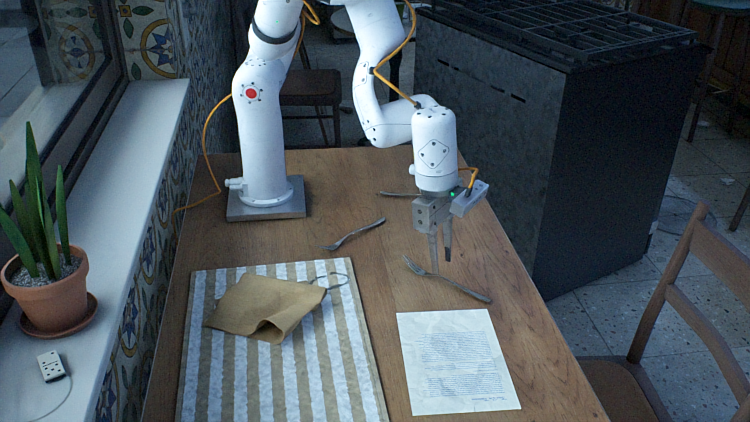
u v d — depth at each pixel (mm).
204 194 1525
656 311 1406
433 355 1080
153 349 1238
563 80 1855
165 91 1607
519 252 2239
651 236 2566
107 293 924
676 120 2259
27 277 820
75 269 842
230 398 985
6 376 781
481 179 2316
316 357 1065
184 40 1794
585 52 1853
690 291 2450
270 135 1377
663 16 4719
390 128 1099
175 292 1209
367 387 1011
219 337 1101
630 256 2524
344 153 1725
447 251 1235
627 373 1444
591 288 2456
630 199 2331
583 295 2419
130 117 1465
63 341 837
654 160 2299
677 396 1994
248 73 1301
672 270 1356
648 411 1348
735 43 3969
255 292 1164
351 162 1681
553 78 1886
